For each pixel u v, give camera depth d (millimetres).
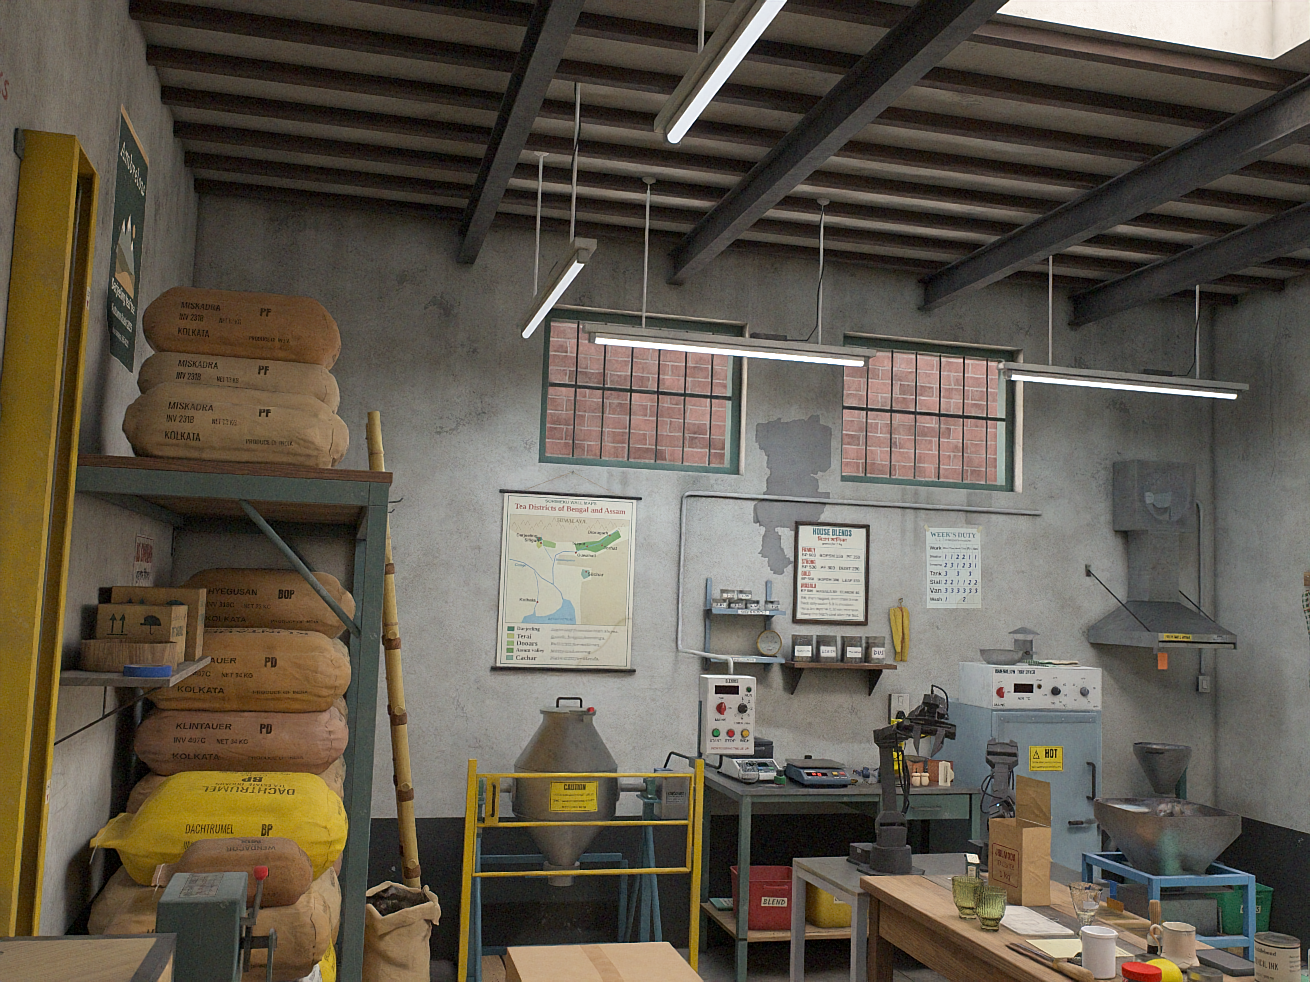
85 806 3624
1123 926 3144
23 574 2461
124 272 3723
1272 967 2652
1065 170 4692
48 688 2696
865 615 5943
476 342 5590
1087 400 6374
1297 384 5988
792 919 4030
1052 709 5484
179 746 3978
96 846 3367
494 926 5395
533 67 3482
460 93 4120
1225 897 5822
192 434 2987
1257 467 6218
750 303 5944
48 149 2539
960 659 6068
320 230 5455
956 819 5649
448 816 5384
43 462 2487
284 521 5249
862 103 3656
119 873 3637
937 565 6078
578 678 5580
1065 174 4691
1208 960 2810
